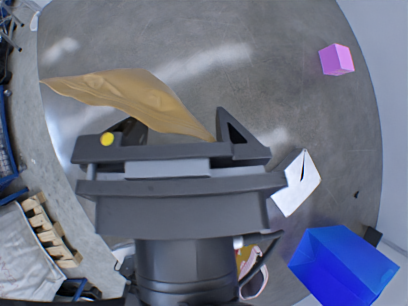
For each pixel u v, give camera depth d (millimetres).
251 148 106
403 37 189
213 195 70
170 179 69
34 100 930
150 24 327
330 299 237
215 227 63
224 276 60
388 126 433
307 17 379
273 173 72
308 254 413
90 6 289
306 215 445
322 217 460
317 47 393
